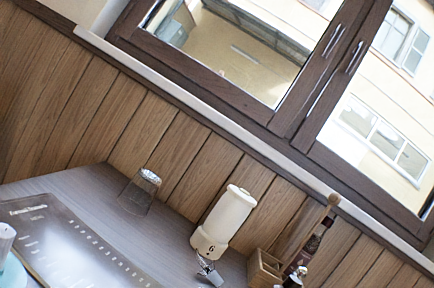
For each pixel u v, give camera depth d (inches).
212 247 26.43
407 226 36.50
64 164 36.51
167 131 35.09
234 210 26.24
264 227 34.64
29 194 18.09
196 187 35.12
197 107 33.24
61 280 12.99
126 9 39.35
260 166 34.38
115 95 35.44
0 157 37.53
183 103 33.95
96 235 18.84
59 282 12.76
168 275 20.36
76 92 35.89
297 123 38.15
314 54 36.65
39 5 35.06
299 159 38.36
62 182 22.75
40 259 13.26
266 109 37.56
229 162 34.65
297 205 34.18
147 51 38.51
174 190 35.42
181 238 27.49
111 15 37.95
